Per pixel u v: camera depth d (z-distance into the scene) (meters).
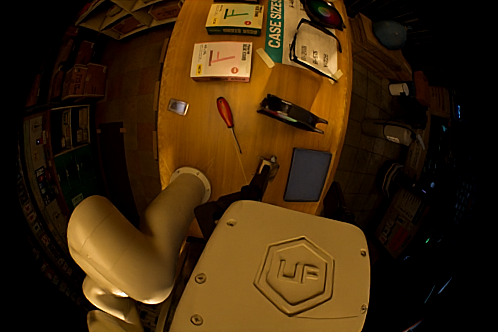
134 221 1.587
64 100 0.436
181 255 0.359
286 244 0.062
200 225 0.092
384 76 0.863
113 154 1.222
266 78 0.283
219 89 0.290
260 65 0.270
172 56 0.248
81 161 0.921
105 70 0.799
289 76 0.280
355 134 1.228
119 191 1.404
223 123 0.319
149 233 0.163
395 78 0.807
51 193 0.504
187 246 0.399
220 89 0.290
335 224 0.071
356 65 0.941
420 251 1.328
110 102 1.000
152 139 1.201
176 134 0.323
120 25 0.437
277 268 0.052
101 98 0.951
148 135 1.183
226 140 0.333
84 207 0.079
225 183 0.374
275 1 0.187
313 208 0.415
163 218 0.185
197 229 0.434
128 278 0.084
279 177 0.372
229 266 0.053
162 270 0.122
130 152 1.233
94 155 1.194
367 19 0.382
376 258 0.061
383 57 0.585
